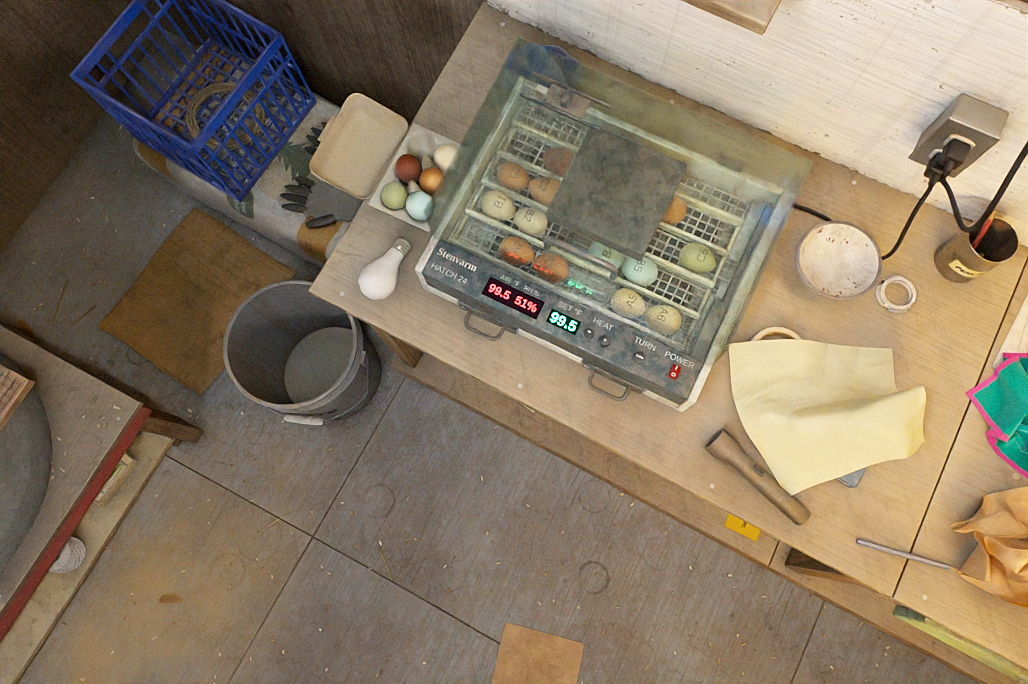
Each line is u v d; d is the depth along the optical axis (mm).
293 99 1975
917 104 1074
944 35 950
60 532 1629
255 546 1980
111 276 2163
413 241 1260
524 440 2033
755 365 1179
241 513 2001
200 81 2004
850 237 1219
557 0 1251
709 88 1262
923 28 955
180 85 1997
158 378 2091
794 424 1122
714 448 1135
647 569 1950
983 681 1664
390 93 1931
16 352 1680
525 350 1212
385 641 1920
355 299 1237
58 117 2135
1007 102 996
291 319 1962
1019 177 1107
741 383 1178
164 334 2110
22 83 1986
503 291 1126
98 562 1978
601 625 1920
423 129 1271
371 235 1263
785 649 1901
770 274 1236
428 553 1968
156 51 2334
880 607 1696
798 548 1135
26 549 1580
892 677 1883
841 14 997
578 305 1120
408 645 1916
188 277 2147
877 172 1249
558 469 2013
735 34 1122
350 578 1957
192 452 2041
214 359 2090
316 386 2070
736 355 1192
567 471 2012
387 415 2056
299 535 1985
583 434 1180
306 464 2028
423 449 2032
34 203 2197
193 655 1920
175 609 1947
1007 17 887
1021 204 1155
